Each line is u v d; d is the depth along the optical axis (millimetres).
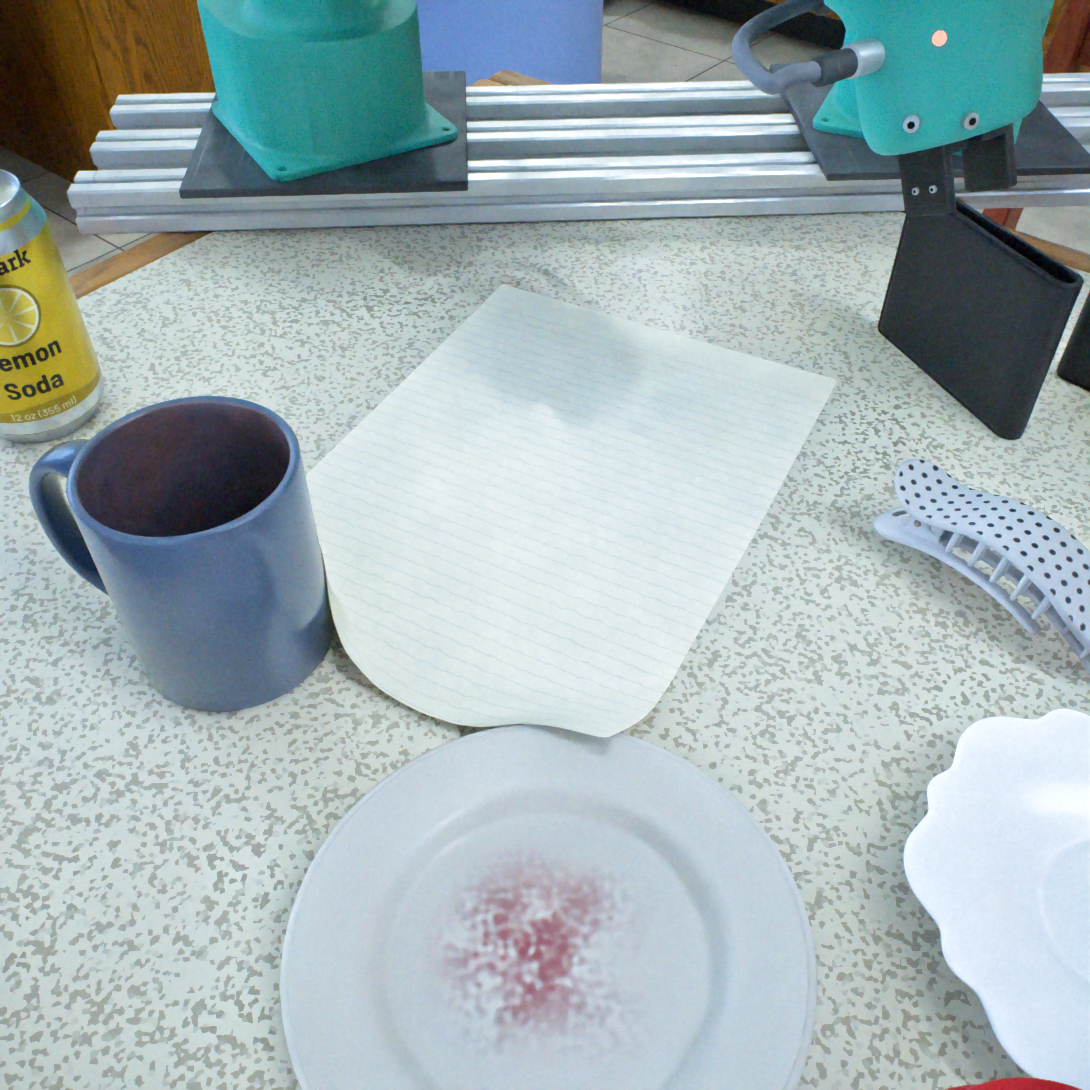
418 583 477
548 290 649
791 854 385
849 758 414
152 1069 333
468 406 568
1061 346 610
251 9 656
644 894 367
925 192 387
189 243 689
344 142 674
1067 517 510
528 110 773
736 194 706
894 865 382
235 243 688
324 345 608
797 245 688
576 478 528
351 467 533
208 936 363
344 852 365
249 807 398
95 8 1965
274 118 666
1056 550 434
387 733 421
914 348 592
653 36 2961
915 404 571
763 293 648
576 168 700
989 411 551
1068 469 535
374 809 377
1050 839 379
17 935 363
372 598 471
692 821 376
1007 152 391
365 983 338
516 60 2226
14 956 358
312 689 437
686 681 440
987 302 531
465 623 461
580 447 544
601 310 634
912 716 428
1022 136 717
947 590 476
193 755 414
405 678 437
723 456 540
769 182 696
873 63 355
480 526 503
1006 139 390
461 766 391
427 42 2247
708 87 788
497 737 398
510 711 421
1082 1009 330
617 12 3091
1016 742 393
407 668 442
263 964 356
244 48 644
